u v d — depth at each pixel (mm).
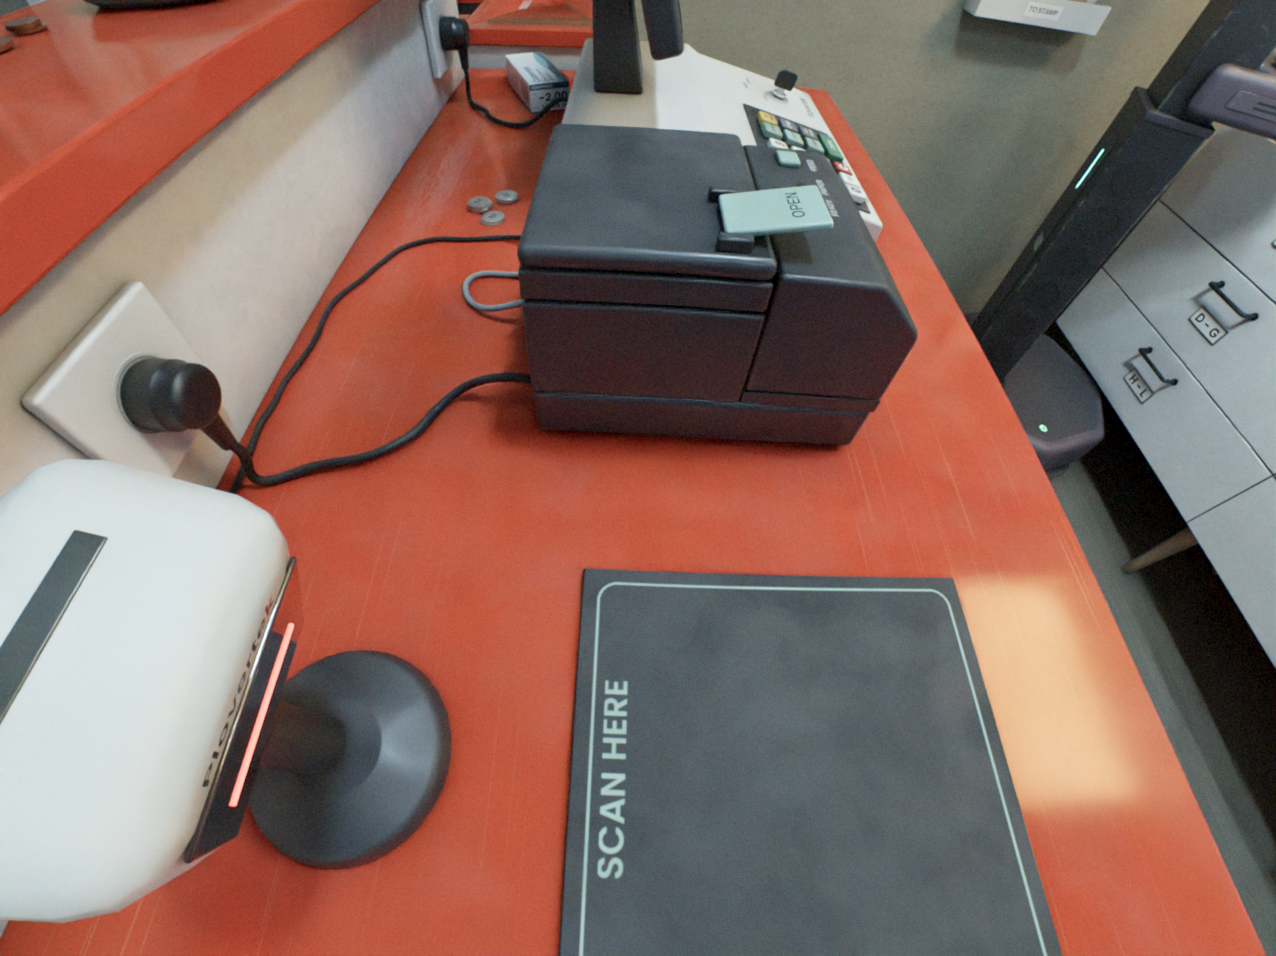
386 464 317
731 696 245
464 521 297
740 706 243
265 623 105
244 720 100
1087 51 987
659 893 197
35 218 167
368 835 194
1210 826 939
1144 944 189
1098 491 1438
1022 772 229
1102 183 908
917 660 257
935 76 1056
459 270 431
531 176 531
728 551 294
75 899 66
